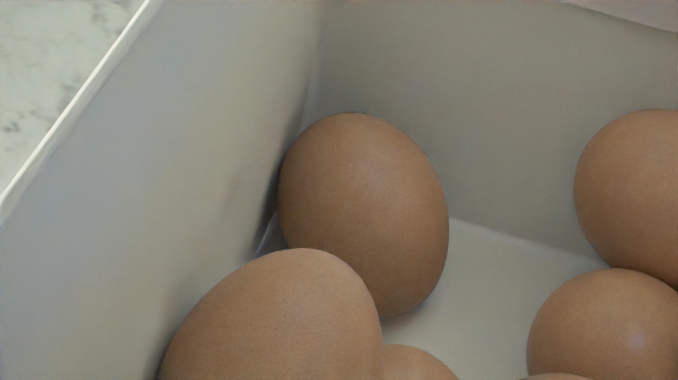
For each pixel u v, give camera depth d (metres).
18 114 0.477
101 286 0.246
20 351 0.210
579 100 0.429
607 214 0.397
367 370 0.311
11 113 0.476
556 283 0.448
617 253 0.398
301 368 0.302
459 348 0.419
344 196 0.402
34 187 0.193
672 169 0.389
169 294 0.310
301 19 0.390
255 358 0.302
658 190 0.388
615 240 0.396
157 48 0.235
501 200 0.453
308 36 0.413
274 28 0.348
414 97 0.441
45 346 0.222
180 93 0.262
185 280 0.325
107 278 0.248
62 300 0.224
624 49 0.418
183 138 0.276
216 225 0.346
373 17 0.430
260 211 0.417
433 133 0.446
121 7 0.534
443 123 0.443
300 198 0.408
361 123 0.415
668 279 0.392
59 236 0.212
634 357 0.368
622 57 0.419
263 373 0.301
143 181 0.253
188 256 0.320
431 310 0.429
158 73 0.241
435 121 0.444
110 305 0.257
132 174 0.244
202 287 0.352
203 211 0.322
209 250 0.346
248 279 0.313
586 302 0.379
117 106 0.222
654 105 0.425
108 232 0.239
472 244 0.455
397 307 0.410
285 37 0.371
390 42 0.433
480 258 0.451
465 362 0.415
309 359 0.303
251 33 0.318
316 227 0.405
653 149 0.393
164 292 0.303
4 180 0.451
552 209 0.451
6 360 0.204
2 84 0.487
